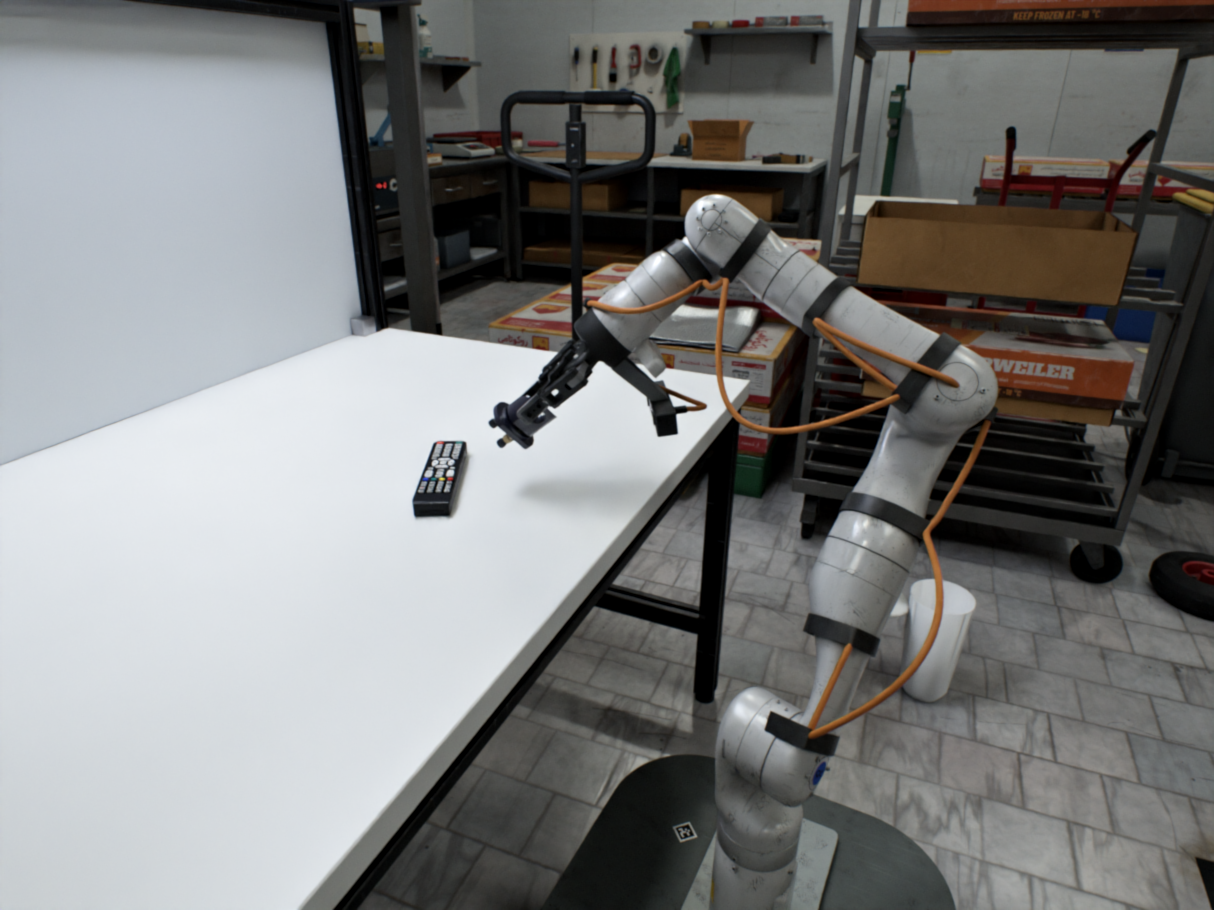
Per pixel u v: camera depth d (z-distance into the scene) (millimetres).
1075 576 2177
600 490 1034
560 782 1514
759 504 2554
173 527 939
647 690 1751
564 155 5255
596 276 3449
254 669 707
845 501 848
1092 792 1496
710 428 1236
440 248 4858
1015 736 1628
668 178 5613
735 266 873
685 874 1008
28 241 1074
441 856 1364
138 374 1260
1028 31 1692
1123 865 1352
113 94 1144
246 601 803
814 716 763
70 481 1048
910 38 1901
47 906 498
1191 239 2549
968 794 1492
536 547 902
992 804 1470
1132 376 3762
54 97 1071
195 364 1354
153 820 559
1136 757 1576
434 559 878
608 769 1544
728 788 836
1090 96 4513
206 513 971
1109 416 1861
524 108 5813
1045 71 4548
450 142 5043
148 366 1273
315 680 695
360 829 554
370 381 1422
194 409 1291
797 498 2594
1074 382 1849
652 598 1696
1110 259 1740
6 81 1015
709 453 1299
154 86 1198
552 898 976
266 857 532
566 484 1049
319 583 833
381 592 819
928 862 1024
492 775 1529
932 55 4727
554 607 797
